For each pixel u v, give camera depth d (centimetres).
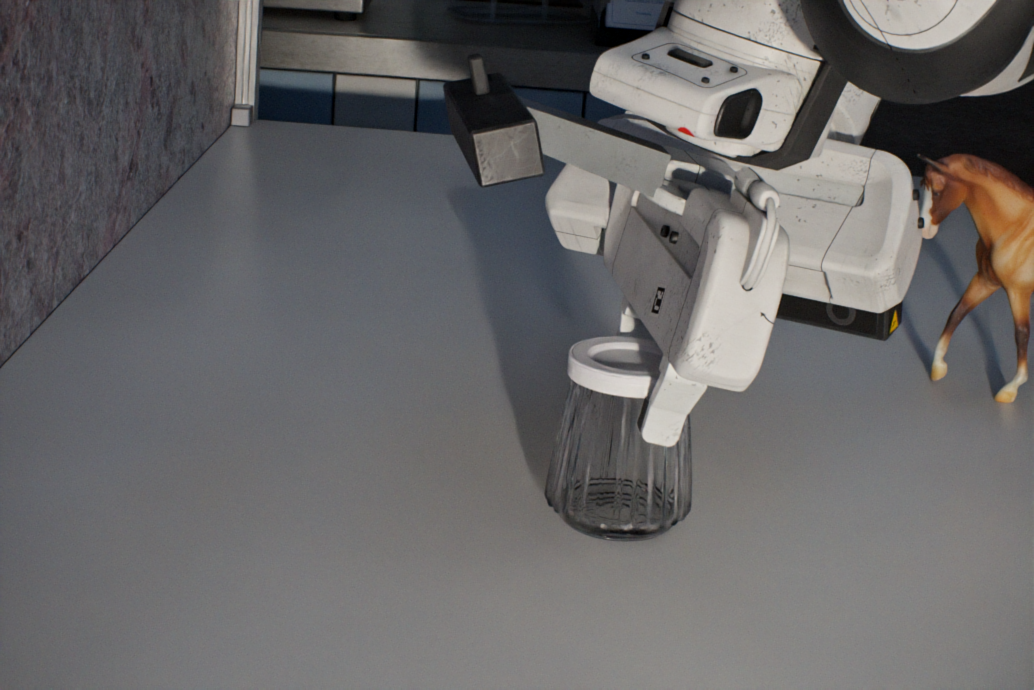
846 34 78.2
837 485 105.5
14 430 104.0
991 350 131.3
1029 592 93.5
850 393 120.4
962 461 110.3
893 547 97.8
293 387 114.0
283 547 92.5
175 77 155.0
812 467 107.8
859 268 97.1
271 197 156.3
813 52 88.4
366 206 155.7
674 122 85.3
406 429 108.9
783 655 85.4
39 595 85.3
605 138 91.4
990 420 117.5
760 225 84.4
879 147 398.3
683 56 87.6
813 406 117.6
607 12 230.5
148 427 106.0
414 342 123.7
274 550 92.1
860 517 101.3
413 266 140.2
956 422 116.7
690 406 91.9
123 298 127.9
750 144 88.1
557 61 227.3
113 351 117.6
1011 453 112.1
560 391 116.9
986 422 117.1
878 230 98.0
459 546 94.2
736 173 89.1
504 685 81.0
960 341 132.7
